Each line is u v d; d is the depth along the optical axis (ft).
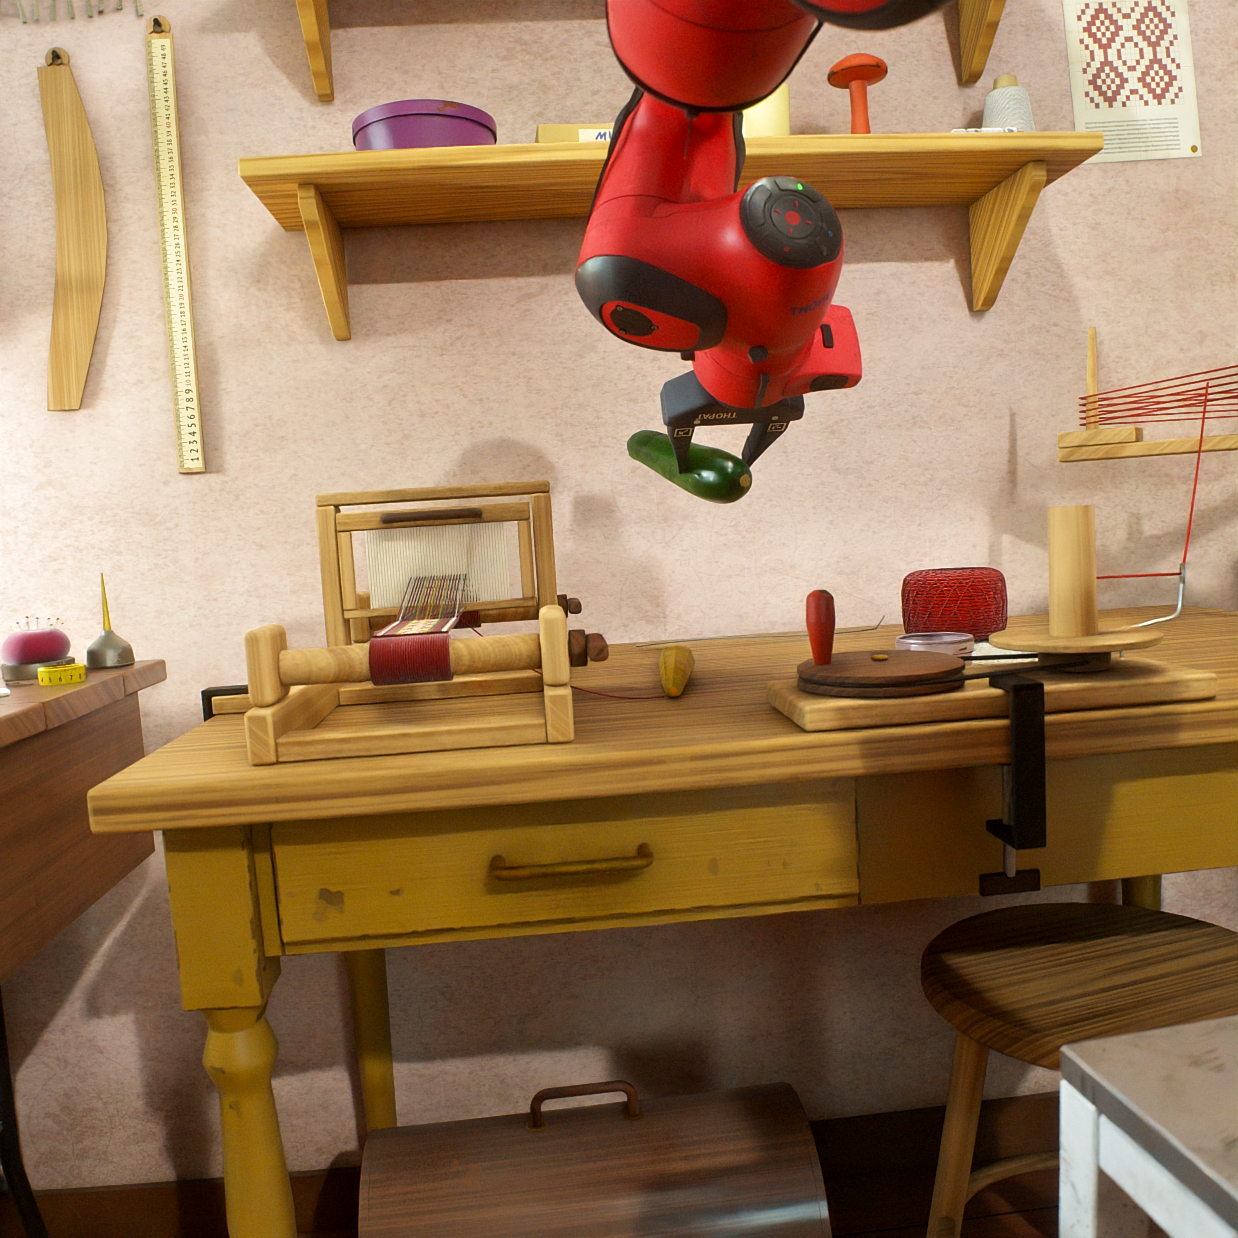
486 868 2.347
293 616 4.172
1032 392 4.331
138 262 4.005
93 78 3.929
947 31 4.172
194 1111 4.317
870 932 4.482
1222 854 2.531
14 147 3.928
